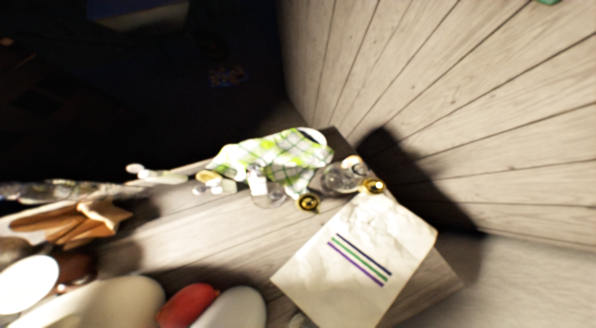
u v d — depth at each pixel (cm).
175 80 170.5
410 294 29.2
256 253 31.5
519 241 39.2
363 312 27.9
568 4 19.4
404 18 35.4
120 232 32.6
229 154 36.4
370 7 40.8
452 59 31.6
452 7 28.1
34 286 26.1
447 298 31.2
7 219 33.1
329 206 35.8
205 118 149.2
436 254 32.1
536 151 27.8
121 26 118.9
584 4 18.6
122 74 172.7
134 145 135.0
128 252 31.1
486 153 34.4
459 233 51.5
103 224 31.6
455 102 34.9
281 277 29.7
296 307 28.1
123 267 30.0
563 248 33.1
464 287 32.2
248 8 242.0
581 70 20.7
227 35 209.7
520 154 29.8
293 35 84.8
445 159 43.5
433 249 32.5
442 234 54.5
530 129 27.1
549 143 26.0
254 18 230.2
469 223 47.2
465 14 27.1
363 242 32.6
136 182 37.1
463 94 32.9
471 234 48.8
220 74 174.7
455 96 34.3
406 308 28.3
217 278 29.6
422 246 32.6
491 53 26.8
